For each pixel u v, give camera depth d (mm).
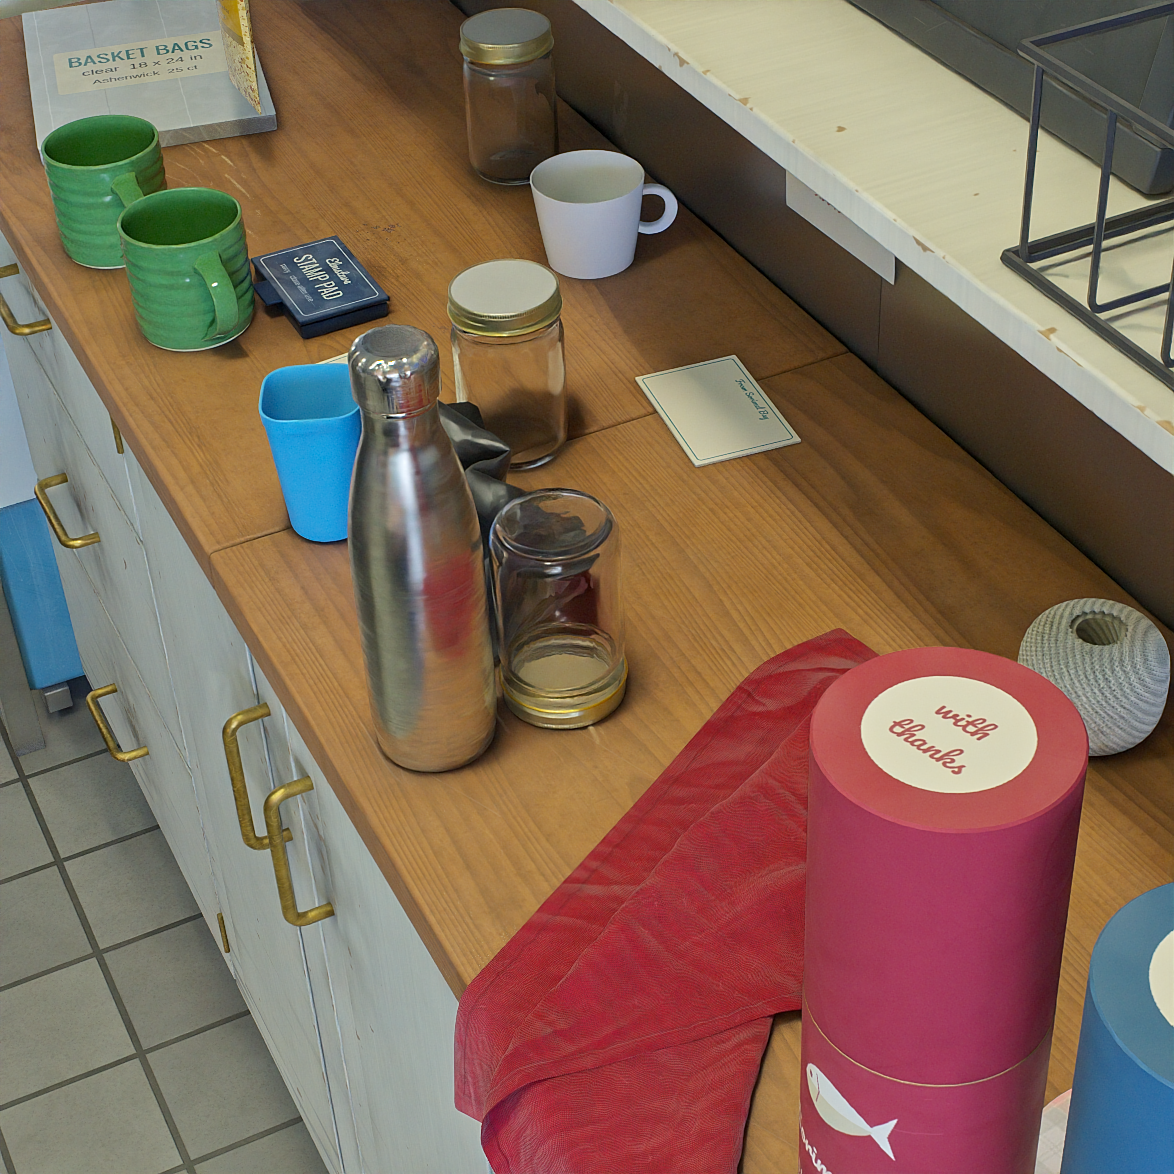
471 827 1176
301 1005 1764
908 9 1124
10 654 2499
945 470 1416
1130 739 1176
